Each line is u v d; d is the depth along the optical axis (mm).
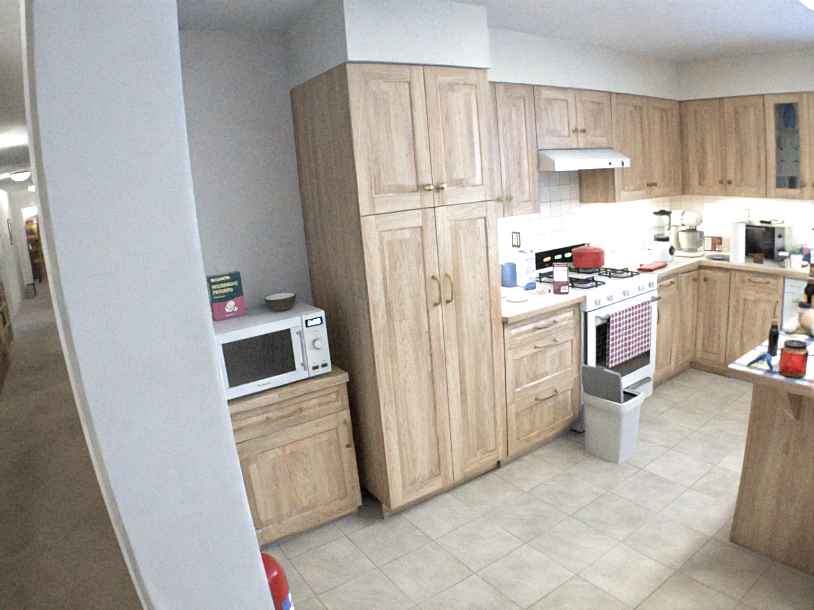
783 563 1938
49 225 409
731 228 3615
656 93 3762
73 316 422
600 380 2908
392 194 2327
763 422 1969
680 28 2814
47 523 2664
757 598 1793
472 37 2402
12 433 3878
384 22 2143
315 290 2795
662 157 3927
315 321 2403
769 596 1786
